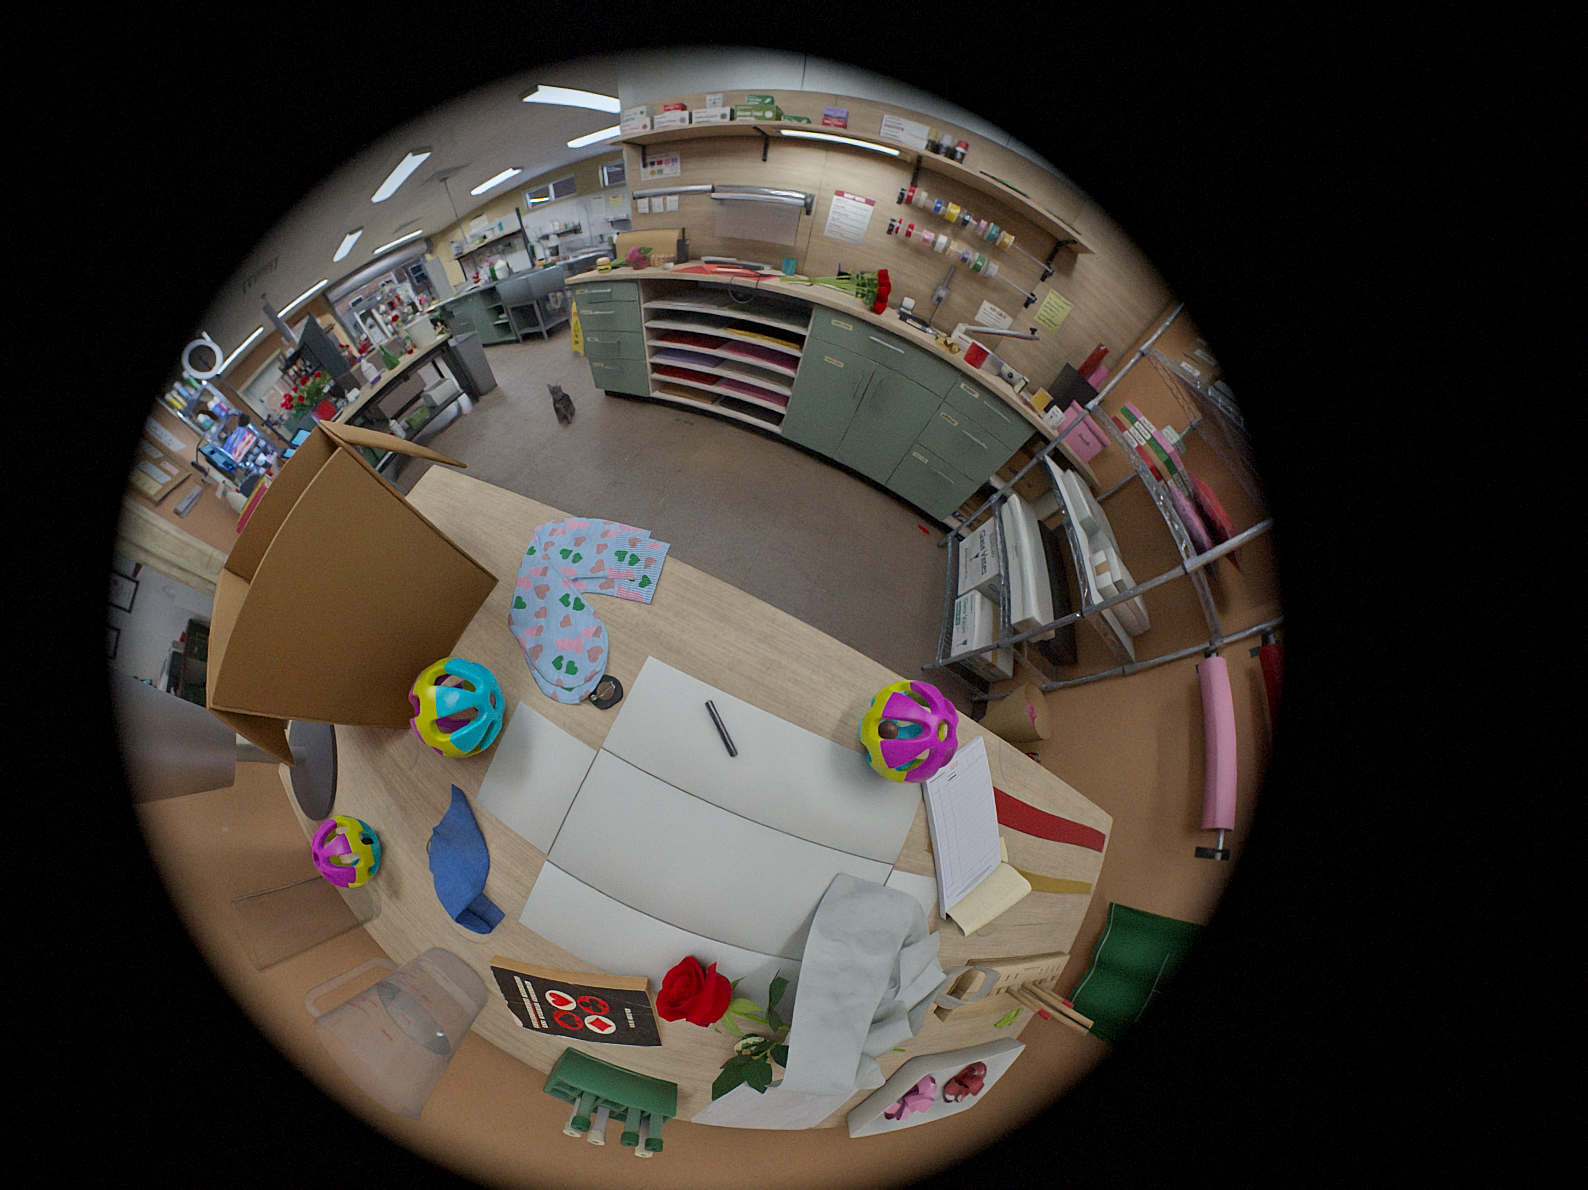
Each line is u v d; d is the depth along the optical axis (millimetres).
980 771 202
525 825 197
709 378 1389
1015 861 170
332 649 117
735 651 248
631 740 222
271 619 66
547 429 1622
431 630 208
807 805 207
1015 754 212
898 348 708
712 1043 125
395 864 167
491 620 253
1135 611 279
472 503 301
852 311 659
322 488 75
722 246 845
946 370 662
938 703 158
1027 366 588
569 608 252
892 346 698
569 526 279
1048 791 193
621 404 1691
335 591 108
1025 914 139
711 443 1544
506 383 1937
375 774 197
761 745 223
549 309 2342
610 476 1454
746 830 202
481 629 251
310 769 172
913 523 1415
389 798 191
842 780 213
